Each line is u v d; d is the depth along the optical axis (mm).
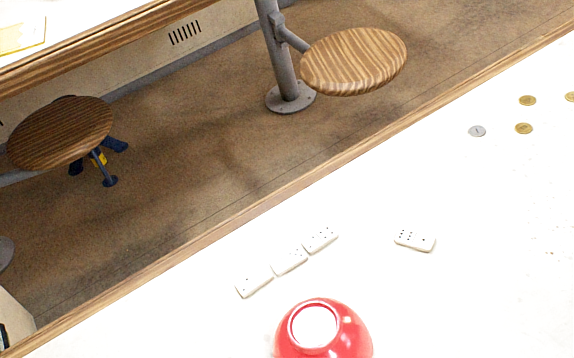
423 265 706
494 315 643
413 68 2221
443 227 740
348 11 2618
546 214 723
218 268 768
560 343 608
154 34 2394
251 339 683
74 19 1393
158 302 750
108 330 736
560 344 607
